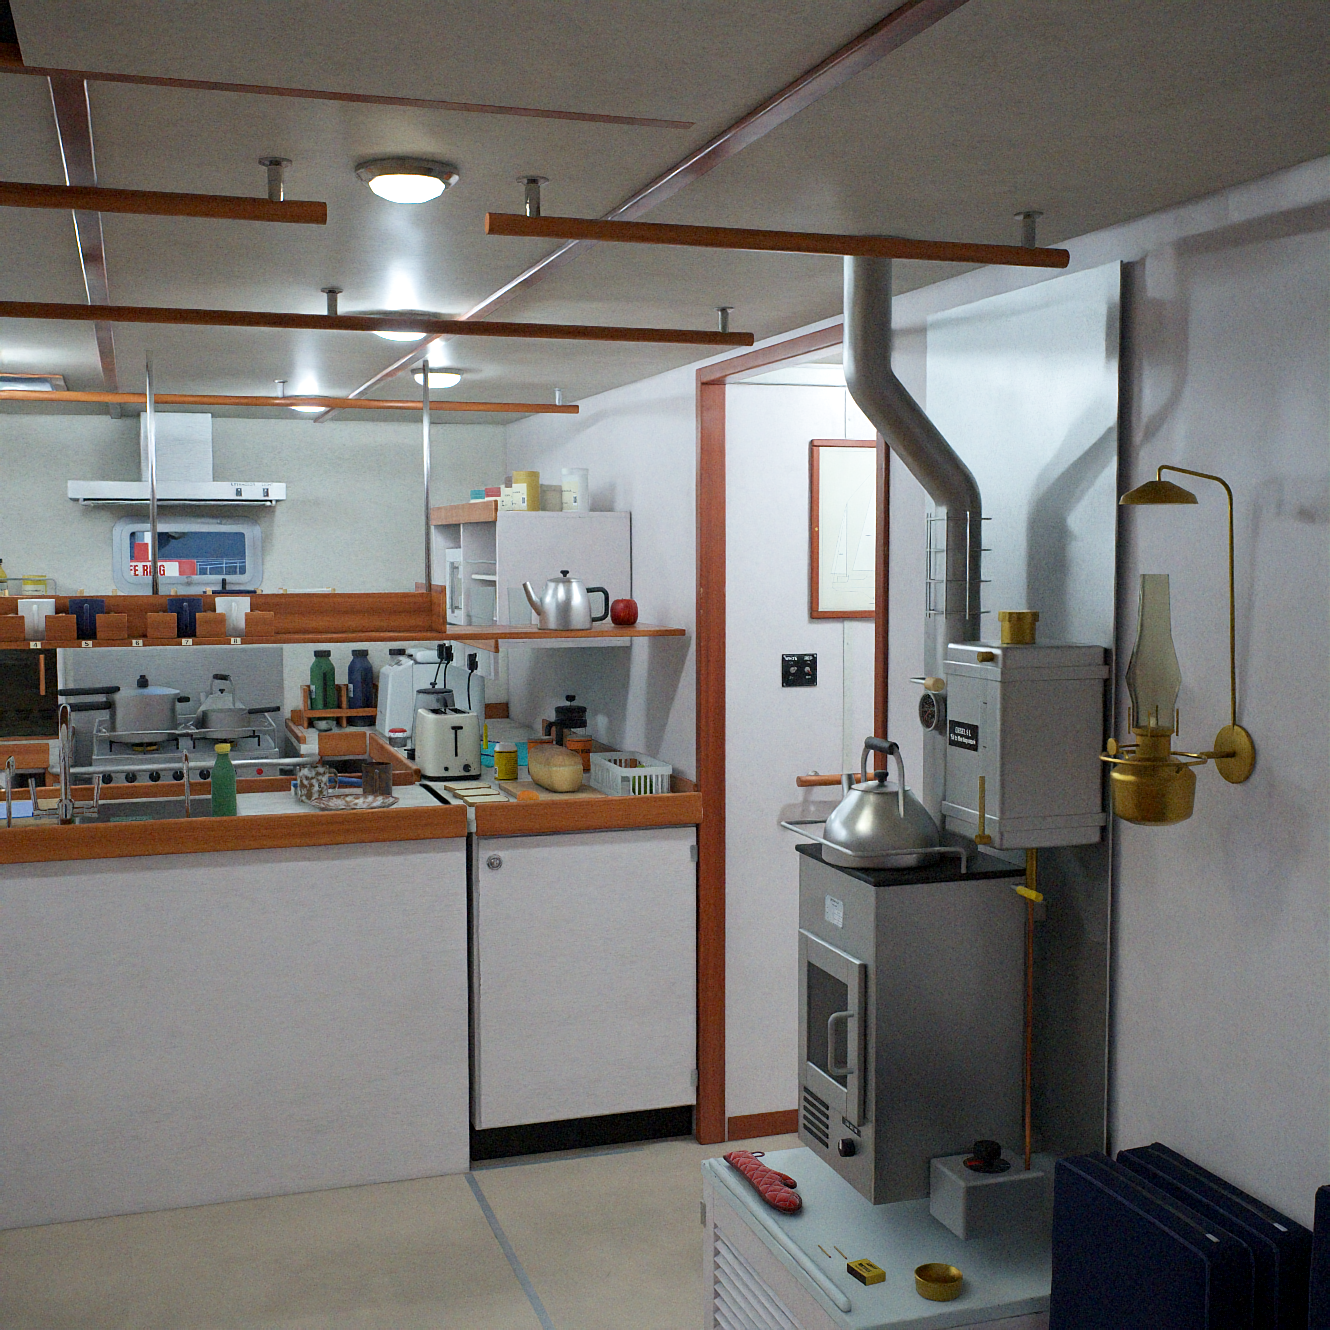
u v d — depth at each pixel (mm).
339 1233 3710
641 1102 4203
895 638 3105
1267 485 2076
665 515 4429
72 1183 3772
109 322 3320
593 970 4136
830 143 1899
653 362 4170
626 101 1536
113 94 1688
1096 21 1458
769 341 3678
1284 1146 2076
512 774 4574
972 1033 2522
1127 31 1486
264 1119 3902
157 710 5387
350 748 5550
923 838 2527
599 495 5051
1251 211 2092
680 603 4326
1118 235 2374
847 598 4272
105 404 5376
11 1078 3714
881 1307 2349
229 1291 3423
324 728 5887
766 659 4222
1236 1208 2061
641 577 4653
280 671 6080
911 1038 2489
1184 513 2241
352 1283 3459
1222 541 2164
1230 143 1902
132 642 3793
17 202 1885
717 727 4180
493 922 4045
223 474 5971
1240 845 2144
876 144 1904
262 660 6057
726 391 4136
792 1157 2925
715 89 1496
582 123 1807
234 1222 3772
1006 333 2645
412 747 5126
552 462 5606
